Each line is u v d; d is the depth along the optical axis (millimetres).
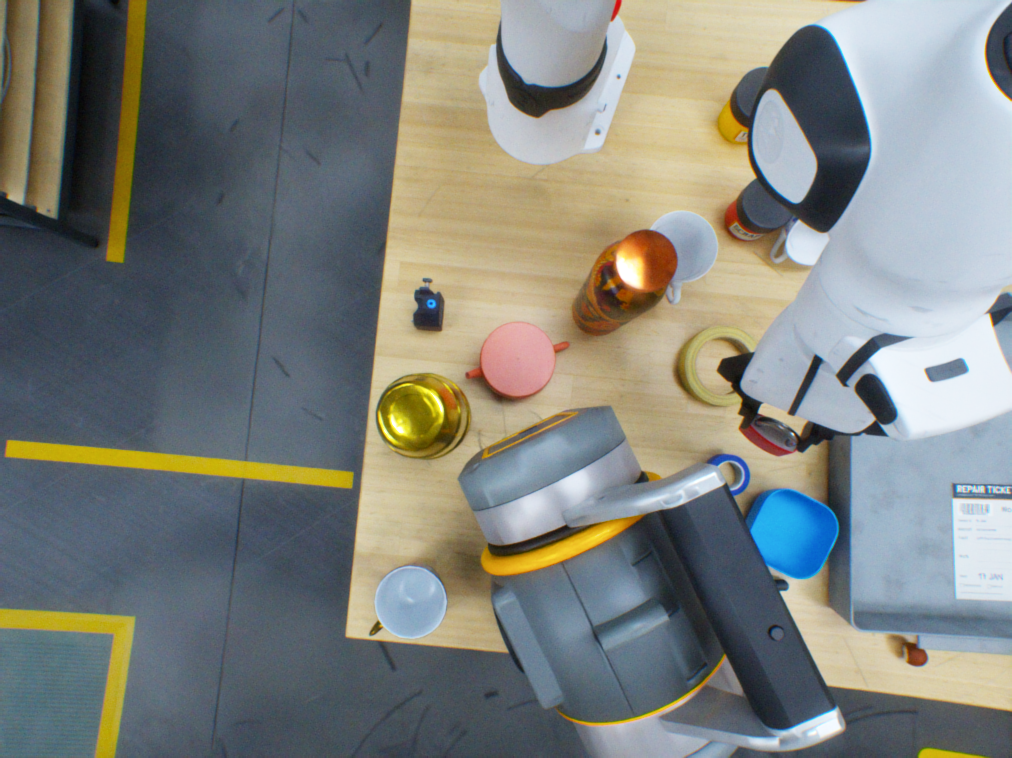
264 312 1556
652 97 709
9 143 1344
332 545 1543
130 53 1569
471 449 696
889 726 1549
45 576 1532
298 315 1557
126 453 1542
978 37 213
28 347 1546
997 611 694
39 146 1410
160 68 1569
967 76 213
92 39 1569
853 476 696
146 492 1540
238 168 1565
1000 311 310
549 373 642
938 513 696
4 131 1344
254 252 1560
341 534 1544
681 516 313
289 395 1551
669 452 698
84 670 1524
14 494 1536
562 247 703
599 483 383
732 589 311
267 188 1565
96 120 1564
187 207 1561
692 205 706
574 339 700
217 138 1566
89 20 1570
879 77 253
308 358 1554
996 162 213
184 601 1534
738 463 680
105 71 1567
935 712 1551
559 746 1537
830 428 446
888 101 249
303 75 1574
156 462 1542
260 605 1536
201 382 1549
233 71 1572
